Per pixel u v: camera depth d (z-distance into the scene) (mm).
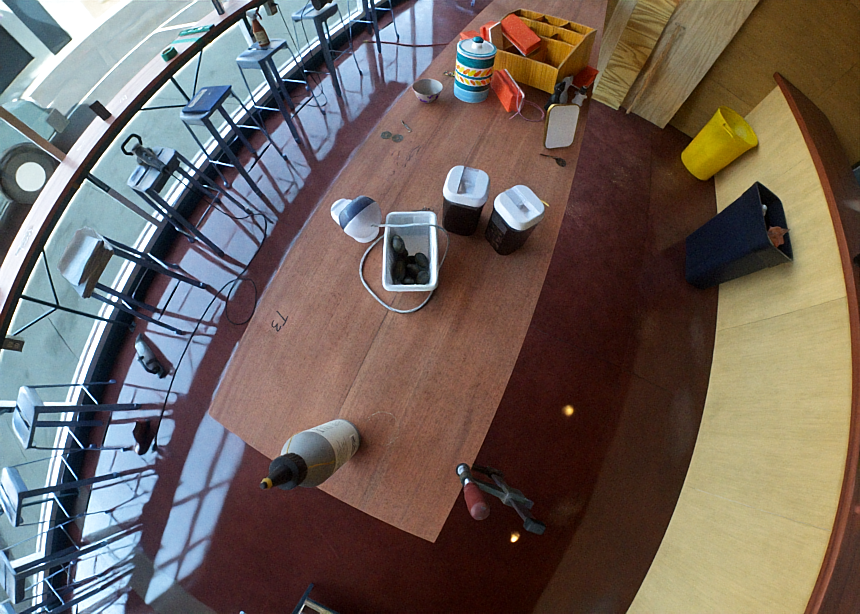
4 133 1380
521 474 1499
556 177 727
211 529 1397
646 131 2168
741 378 1306
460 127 773
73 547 1205
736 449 1146
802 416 812
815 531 513
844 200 760
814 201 943
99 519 1343
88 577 1183
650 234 1871
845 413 590
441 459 560
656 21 1372
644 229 1881
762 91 1326
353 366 609
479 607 1289
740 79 1387
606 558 1333
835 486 518
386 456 563
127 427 1548
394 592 1325
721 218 1461
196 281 1726
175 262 1864
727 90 1546
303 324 632
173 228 1866
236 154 2113
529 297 642
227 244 1884
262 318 637
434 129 772
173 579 1274
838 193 770
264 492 1476
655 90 1911
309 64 2292
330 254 673
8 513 672
